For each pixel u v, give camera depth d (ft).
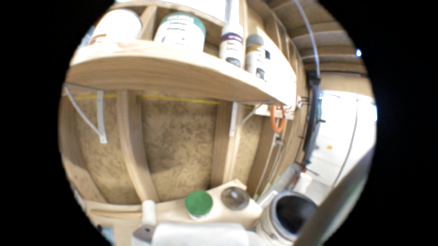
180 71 0.312
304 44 2.628
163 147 1.238
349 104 1.993
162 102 1.118
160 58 0.203
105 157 0.725
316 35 1.565
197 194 0.924
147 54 0.176
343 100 2.384
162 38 0.301
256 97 0.702
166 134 1.233
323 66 3.084
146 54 0.175
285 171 5.298
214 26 0.854
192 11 0.596
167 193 1.383
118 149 0.856
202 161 1.673
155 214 0.622
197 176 1.682
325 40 1.416
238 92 0.618
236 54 0.579
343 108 2.454
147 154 1.116
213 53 1.331
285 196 0.595
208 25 0.837
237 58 0.590
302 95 4.252
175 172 1.413
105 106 0.673
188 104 1.324
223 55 0.599
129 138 0.639
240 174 2.515
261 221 0.504
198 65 0.268
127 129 0.617
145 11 0.337
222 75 0.339
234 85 0.461
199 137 1.538
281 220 0.575
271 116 1.525
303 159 5.385
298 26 1.749
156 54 0.190
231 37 0.544
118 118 0.553
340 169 2.295
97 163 0.625
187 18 0.298
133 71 0.254
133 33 0.249
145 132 1.062
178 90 0.700
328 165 3.215
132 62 0.187
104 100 0.649
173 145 1.319
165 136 1.229
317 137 4.243
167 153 1.287
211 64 0.288
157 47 0.184
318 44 1.989
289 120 3.413
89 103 0.494
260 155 2.581
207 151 1.687
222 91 0.645
